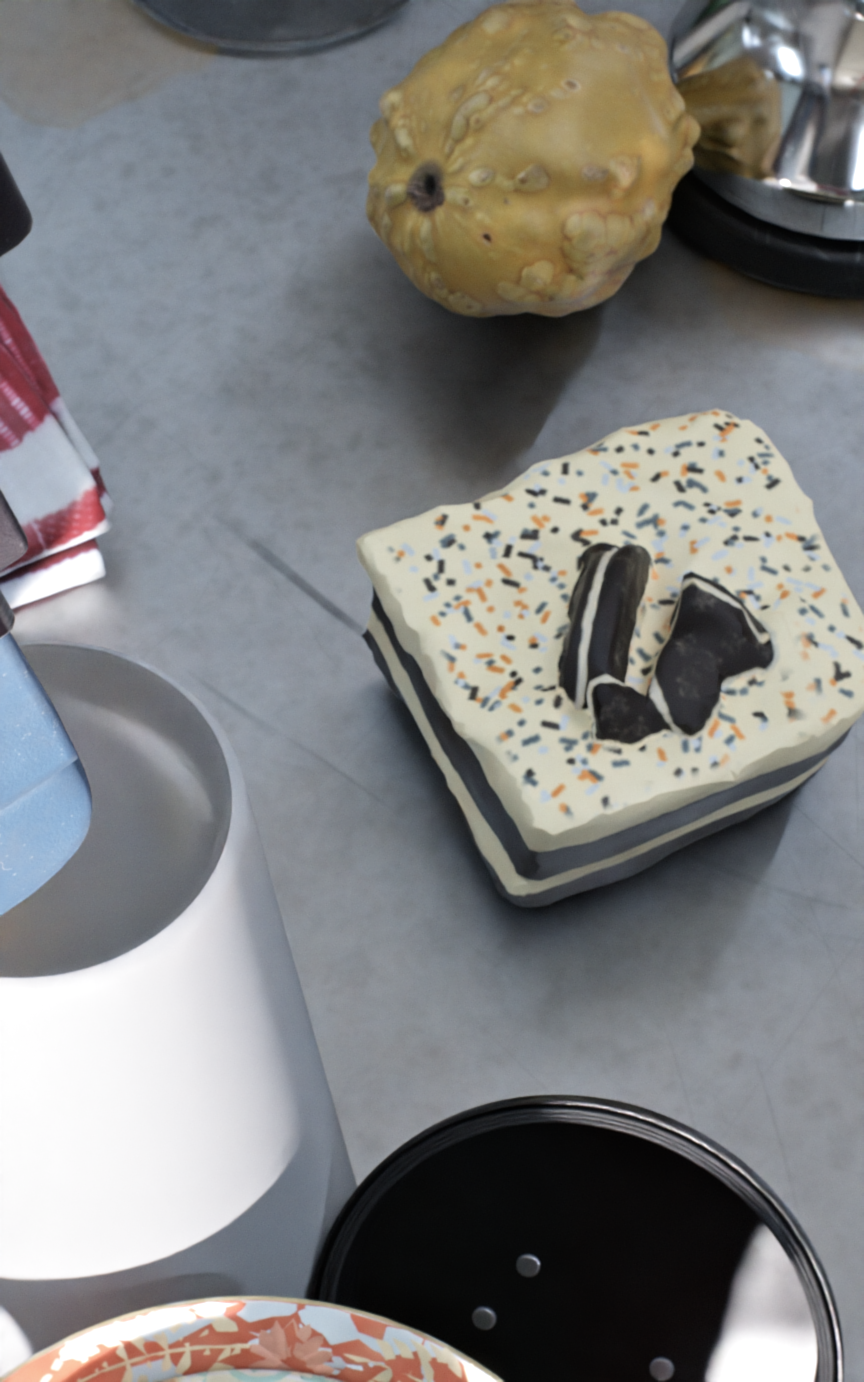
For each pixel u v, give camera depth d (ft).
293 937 2.104
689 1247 1.802
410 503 2.294
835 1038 2.064
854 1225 1.993
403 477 2.307
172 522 2.285
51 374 2.358
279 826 2.149
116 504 2.294
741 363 2.364
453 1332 1.842
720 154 2.360
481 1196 1.821
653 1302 1.813
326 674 2.215
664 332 2.380
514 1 2.311
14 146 2.480
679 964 2.093
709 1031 2.067
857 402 2.344
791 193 2.342
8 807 1.363
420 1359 1.670
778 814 2.155
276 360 2.365
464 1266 1.832
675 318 2.387
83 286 2.403
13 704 1.314
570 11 2.296
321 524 2.284
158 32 2.547
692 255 2.420
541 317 2.387
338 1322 1.678
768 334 2.379
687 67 2.386
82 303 2.394
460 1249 1.831
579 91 2.215
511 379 2.355
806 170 2.333
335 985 2.085
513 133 2.207
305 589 2.254
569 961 2.094
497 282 2.244
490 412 2.339
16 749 1.332
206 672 2.216
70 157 2.474
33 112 2.500
